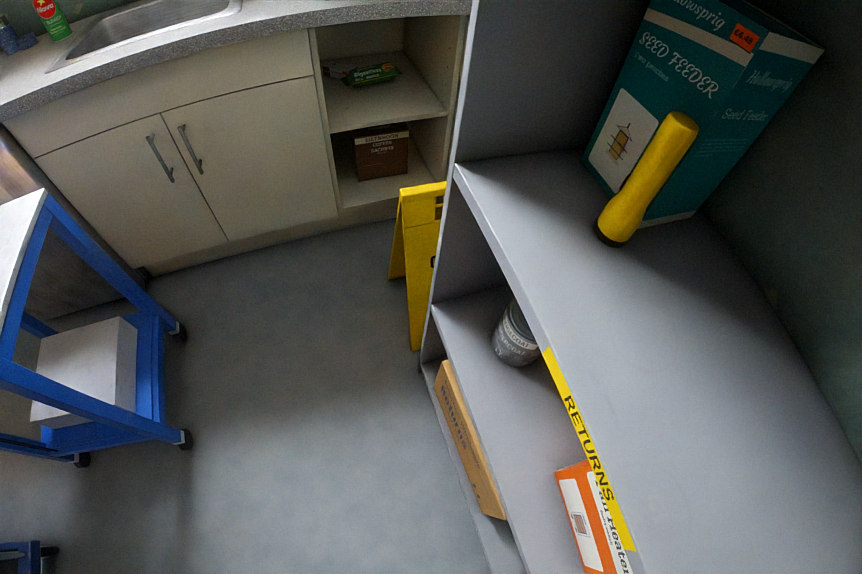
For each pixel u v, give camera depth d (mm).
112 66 596
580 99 402
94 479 920
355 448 1065
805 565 202
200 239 1198
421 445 1079
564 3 286
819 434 268
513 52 327
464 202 519
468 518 965
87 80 593
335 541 915
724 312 347
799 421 277
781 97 248
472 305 773
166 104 761
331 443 1069
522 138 438
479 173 436
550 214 407
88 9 804
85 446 801
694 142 284
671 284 364
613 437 278
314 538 915
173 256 1216
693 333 332
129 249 1104
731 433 276
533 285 355
